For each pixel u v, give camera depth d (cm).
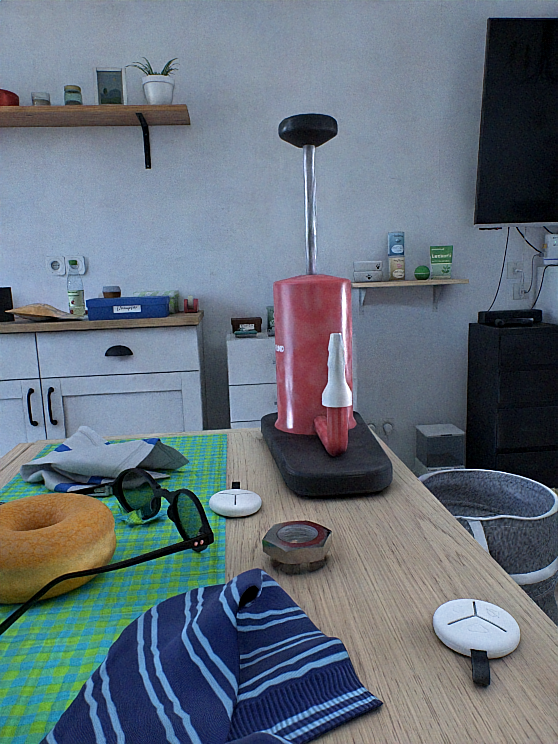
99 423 220.4
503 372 238.6
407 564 36.1
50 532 33.0
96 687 25.6
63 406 218.0
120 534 41.6
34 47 234.1
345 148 252.2
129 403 220.2
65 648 28.8
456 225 262.4
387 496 47.2
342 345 47.0
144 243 251.0
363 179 255.1
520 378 239.6
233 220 252.9
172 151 245.7
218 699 24.1
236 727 23.1
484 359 252.7
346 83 247.7
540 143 244.1
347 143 251.9
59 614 31.8
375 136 252.5
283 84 245.4
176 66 240.3
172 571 36.1
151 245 251.4
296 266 258.8
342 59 245.9
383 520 42.6
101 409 219.5
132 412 220.9
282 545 35.3
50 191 243.9
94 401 218.8
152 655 27.6
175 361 218.3
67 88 226.1
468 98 253.5
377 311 265.7
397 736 22.8
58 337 212.8
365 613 31.1
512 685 25.4
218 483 51.2
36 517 37.1
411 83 250.2
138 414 221.2
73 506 37.0
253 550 38.7
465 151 257.2
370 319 266.1
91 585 34.7
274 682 24.8
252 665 26.7
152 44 238.0
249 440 64.6
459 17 247.5
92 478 51.0
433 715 23.8
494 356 242.9
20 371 213.6
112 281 252.4
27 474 52.8
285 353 57.8
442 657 27.4
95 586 34.6
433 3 245.5
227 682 24.7
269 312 252.6
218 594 30.2
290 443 54.8
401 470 53.2
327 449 49.4
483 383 254.9
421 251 262.9
